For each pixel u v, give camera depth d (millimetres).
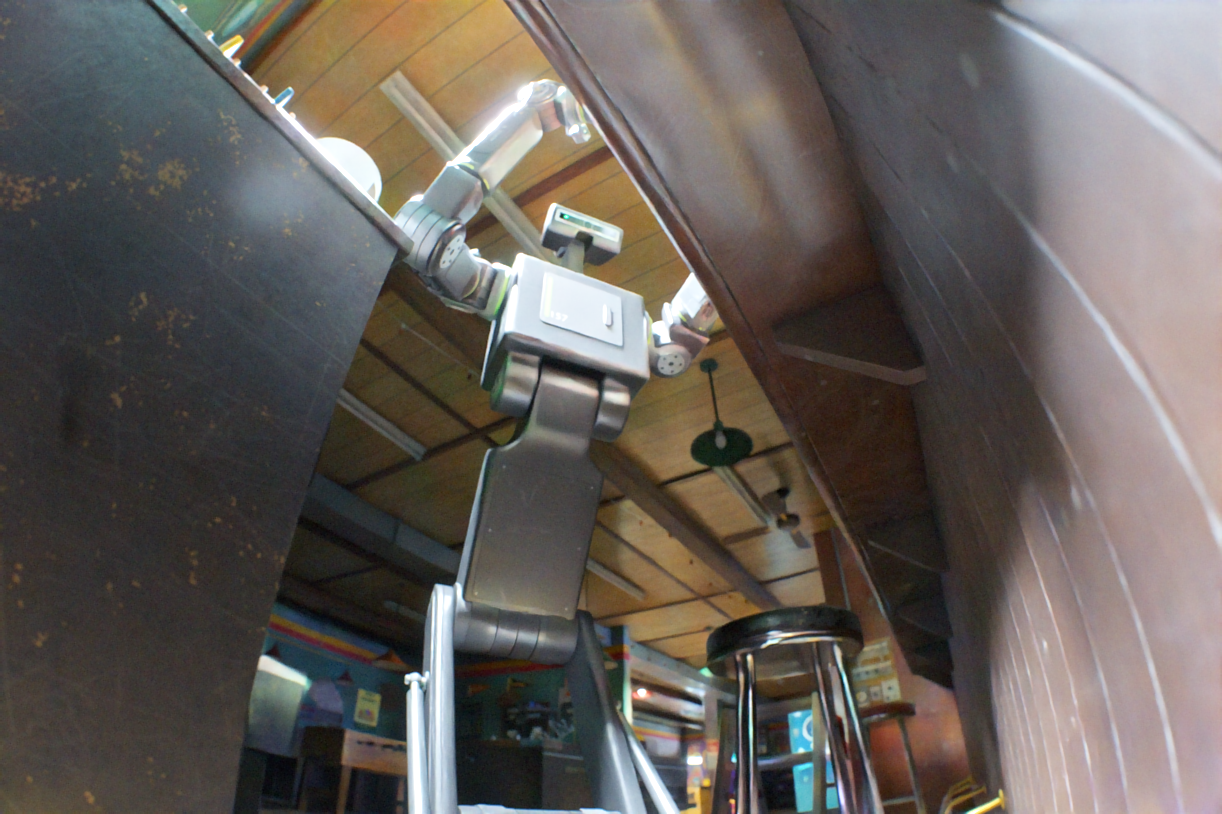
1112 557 202
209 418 334
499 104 2177
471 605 907
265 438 370
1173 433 129
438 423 3900
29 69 232
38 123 242
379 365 3433
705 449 3156
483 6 1842
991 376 357
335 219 501
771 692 11828
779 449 4107
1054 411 244
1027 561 392
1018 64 141
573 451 1008
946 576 1478
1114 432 175
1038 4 109
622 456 4152
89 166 280
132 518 266
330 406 434
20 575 195
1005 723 718
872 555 1575
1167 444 133
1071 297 181
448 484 4539
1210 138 69
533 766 3219
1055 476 270
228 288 374
